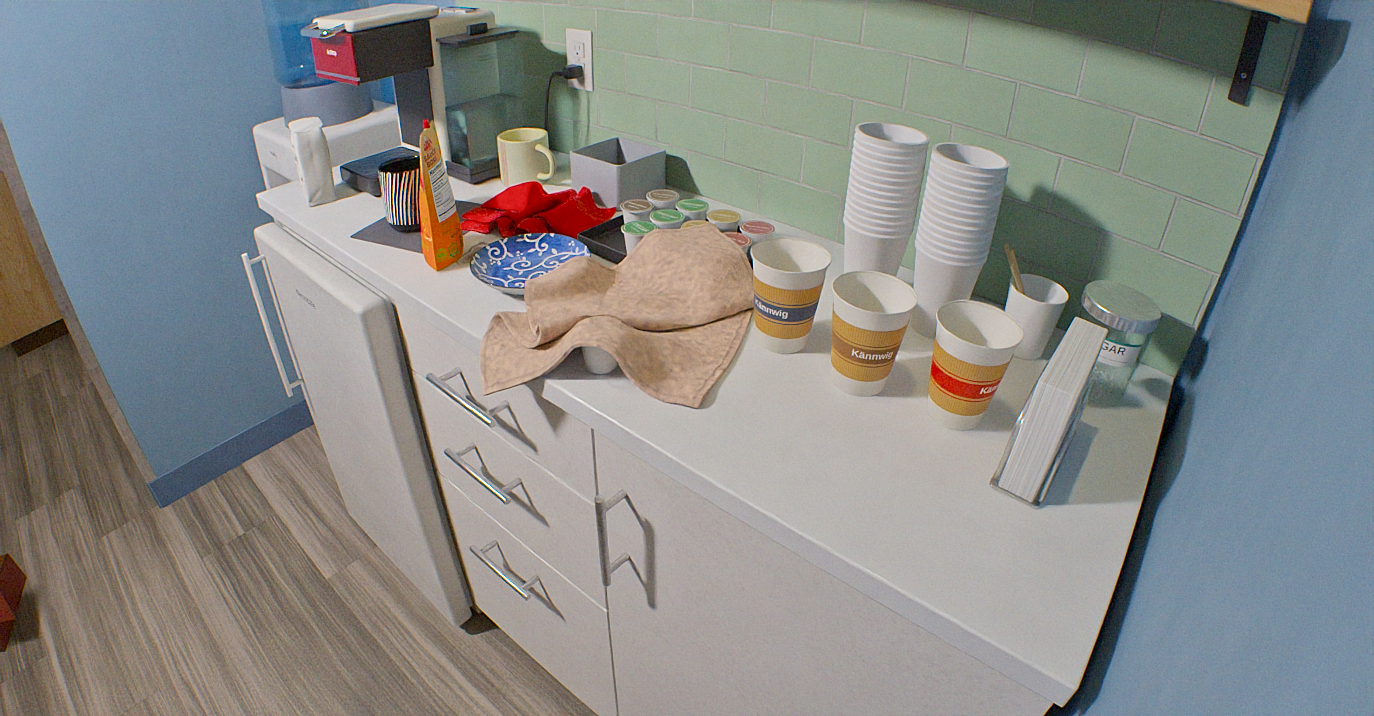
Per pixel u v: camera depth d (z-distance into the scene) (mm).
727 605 752
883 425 699
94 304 1383
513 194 1103
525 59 1331
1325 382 263
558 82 1299
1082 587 526
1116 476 636
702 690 893
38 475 1761
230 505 1741
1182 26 608
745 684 808
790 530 589
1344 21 420
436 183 900
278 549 1631
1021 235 851
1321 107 450
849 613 619
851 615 619
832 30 896
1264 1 411
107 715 1186
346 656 1400
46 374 2207
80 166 1244
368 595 1542
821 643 669
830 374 770
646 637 928
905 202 786
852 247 845
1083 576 535
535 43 1291
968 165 694
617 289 906
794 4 913
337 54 1049
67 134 1193
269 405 1896
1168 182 694
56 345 2378
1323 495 217
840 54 906
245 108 1512
